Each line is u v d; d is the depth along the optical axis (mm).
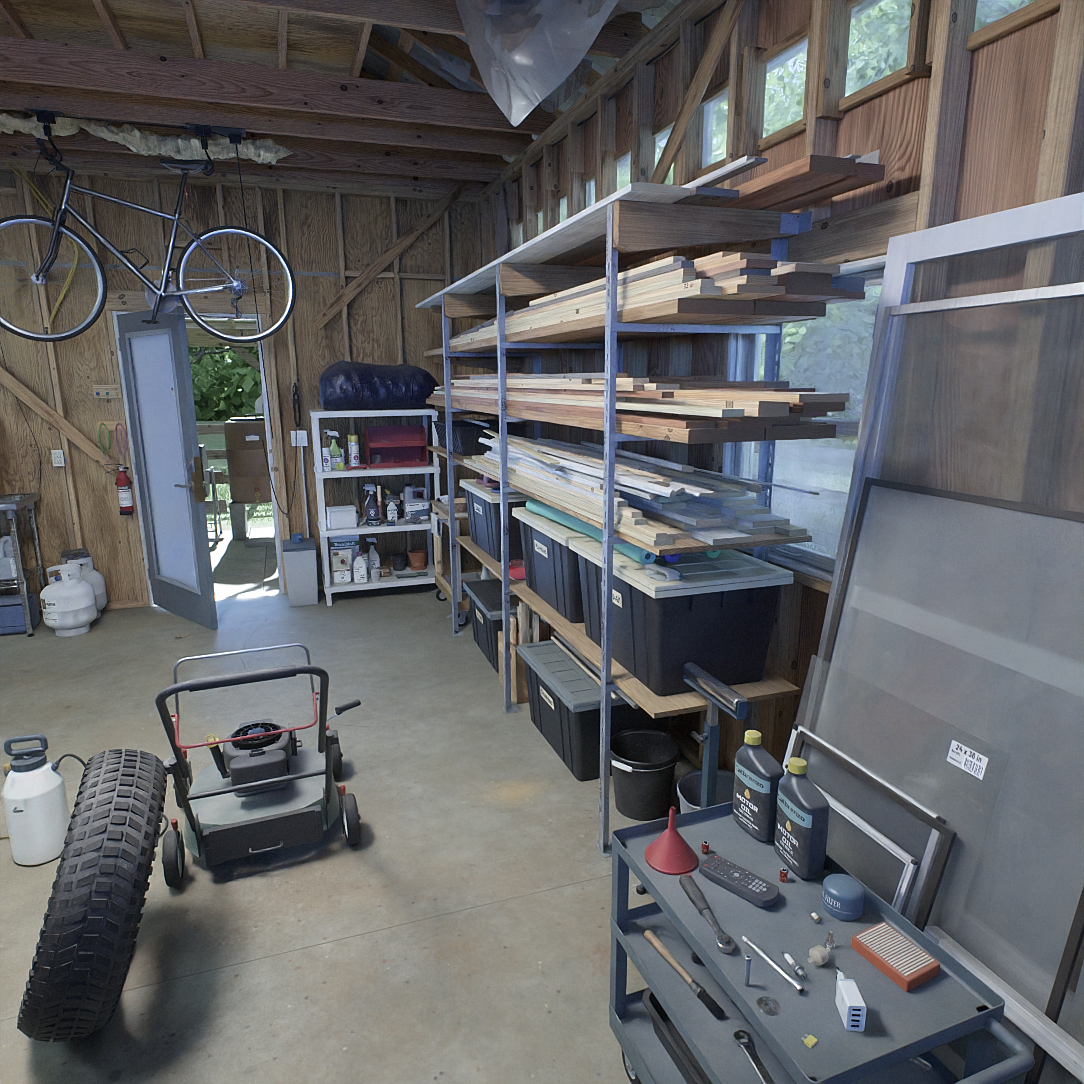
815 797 1518
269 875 2530
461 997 2024
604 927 2278
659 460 2537
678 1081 1596
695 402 2046
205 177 5134
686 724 3445
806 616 2568
